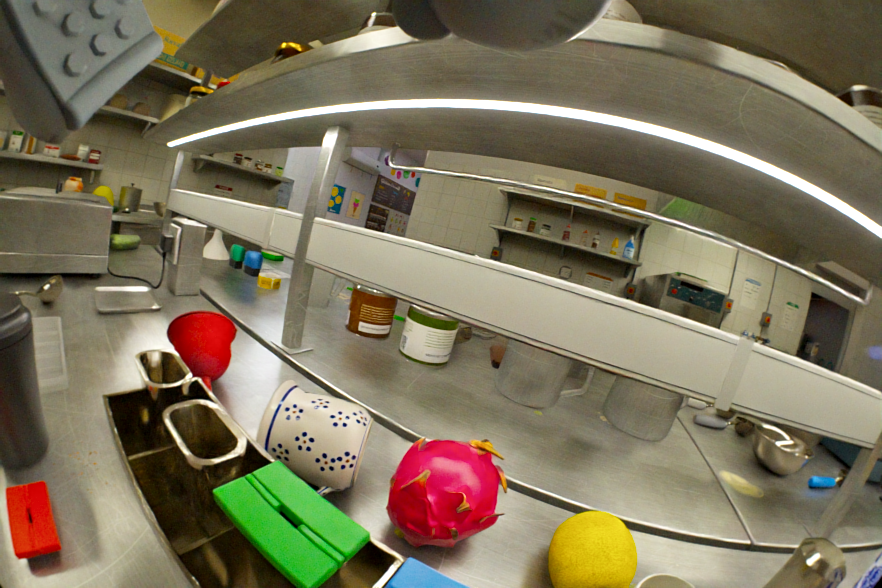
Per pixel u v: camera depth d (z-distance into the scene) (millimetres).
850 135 60
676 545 194
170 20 1342
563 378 527
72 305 297
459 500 180
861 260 143
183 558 82
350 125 435
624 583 123
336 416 229
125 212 1460
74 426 138
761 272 2029
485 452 224
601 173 362
